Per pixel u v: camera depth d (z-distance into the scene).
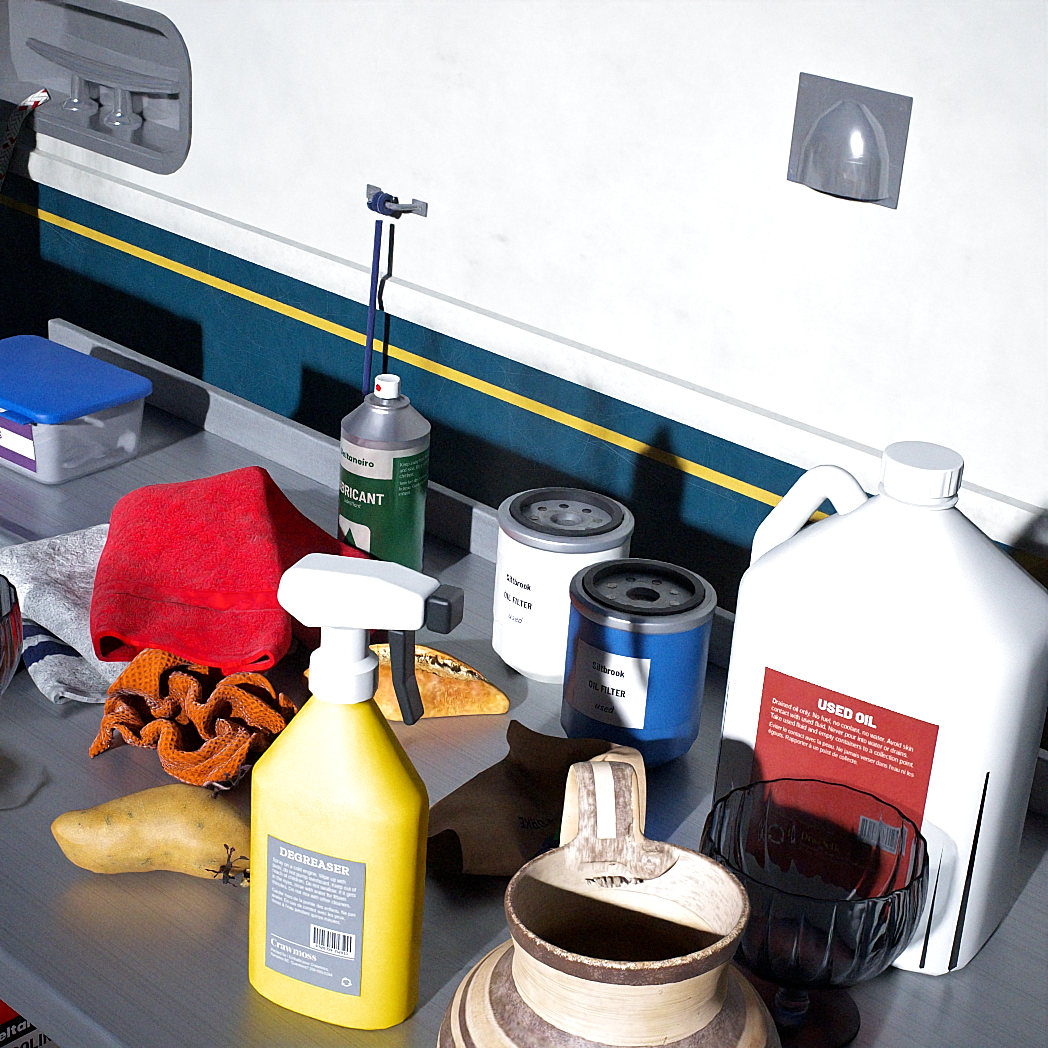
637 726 1.272
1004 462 1.717
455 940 1.124
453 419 2.171
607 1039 0.884
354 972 1.029
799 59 1.751
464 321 2.097
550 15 1.930
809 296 1.810
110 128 2.486
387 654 1.364
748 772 1.136
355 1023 1.043
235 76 2.268
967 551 1.068
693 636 1.260
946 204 1.690
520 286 2.051
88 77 2.531
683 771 1.308
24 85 2.668
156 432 1.777
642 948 1.011
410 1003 1.053
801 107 1.759
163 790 1.153
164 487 1.446
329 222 2.224
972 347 1.709
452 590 0.956
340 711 0.988
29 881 1.148
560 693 1.392
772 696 1.109
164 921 1.122
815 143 1.735
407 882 1.014
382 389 1.467
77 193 2.510
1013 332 1.678
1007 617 1.057
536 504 1.406
